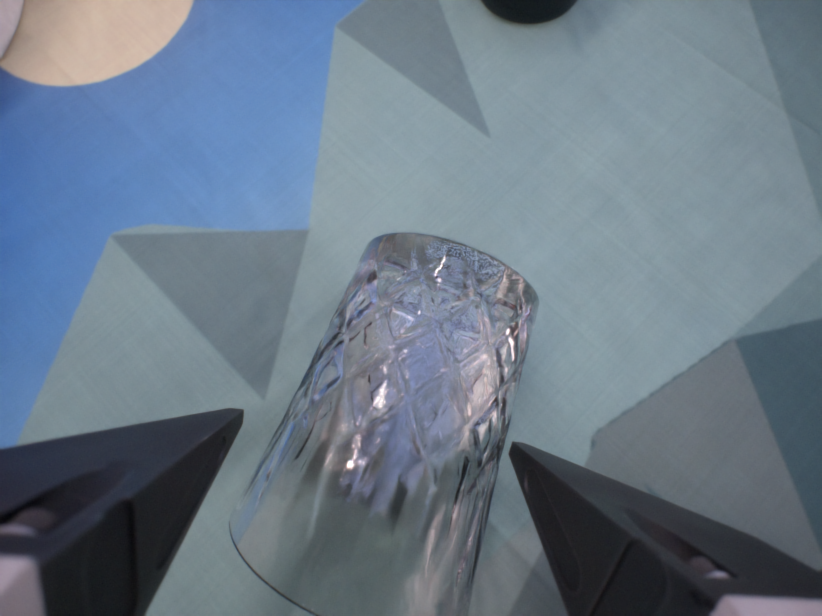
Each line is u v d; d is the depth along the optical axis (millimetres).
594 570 70
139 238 179
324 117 191
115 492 51
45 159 189
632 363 160
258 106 193
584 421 156
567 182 180
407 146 186
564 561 80
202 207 181
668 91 189
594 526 72
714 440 153
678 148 182
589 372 160
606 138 184
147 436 71
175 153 188
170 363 165
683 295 166
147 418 160
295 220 179
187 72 199
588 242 173
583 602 72
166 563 66
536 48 197
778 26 197
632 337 163
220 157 187
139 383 163
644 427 155
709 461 151
